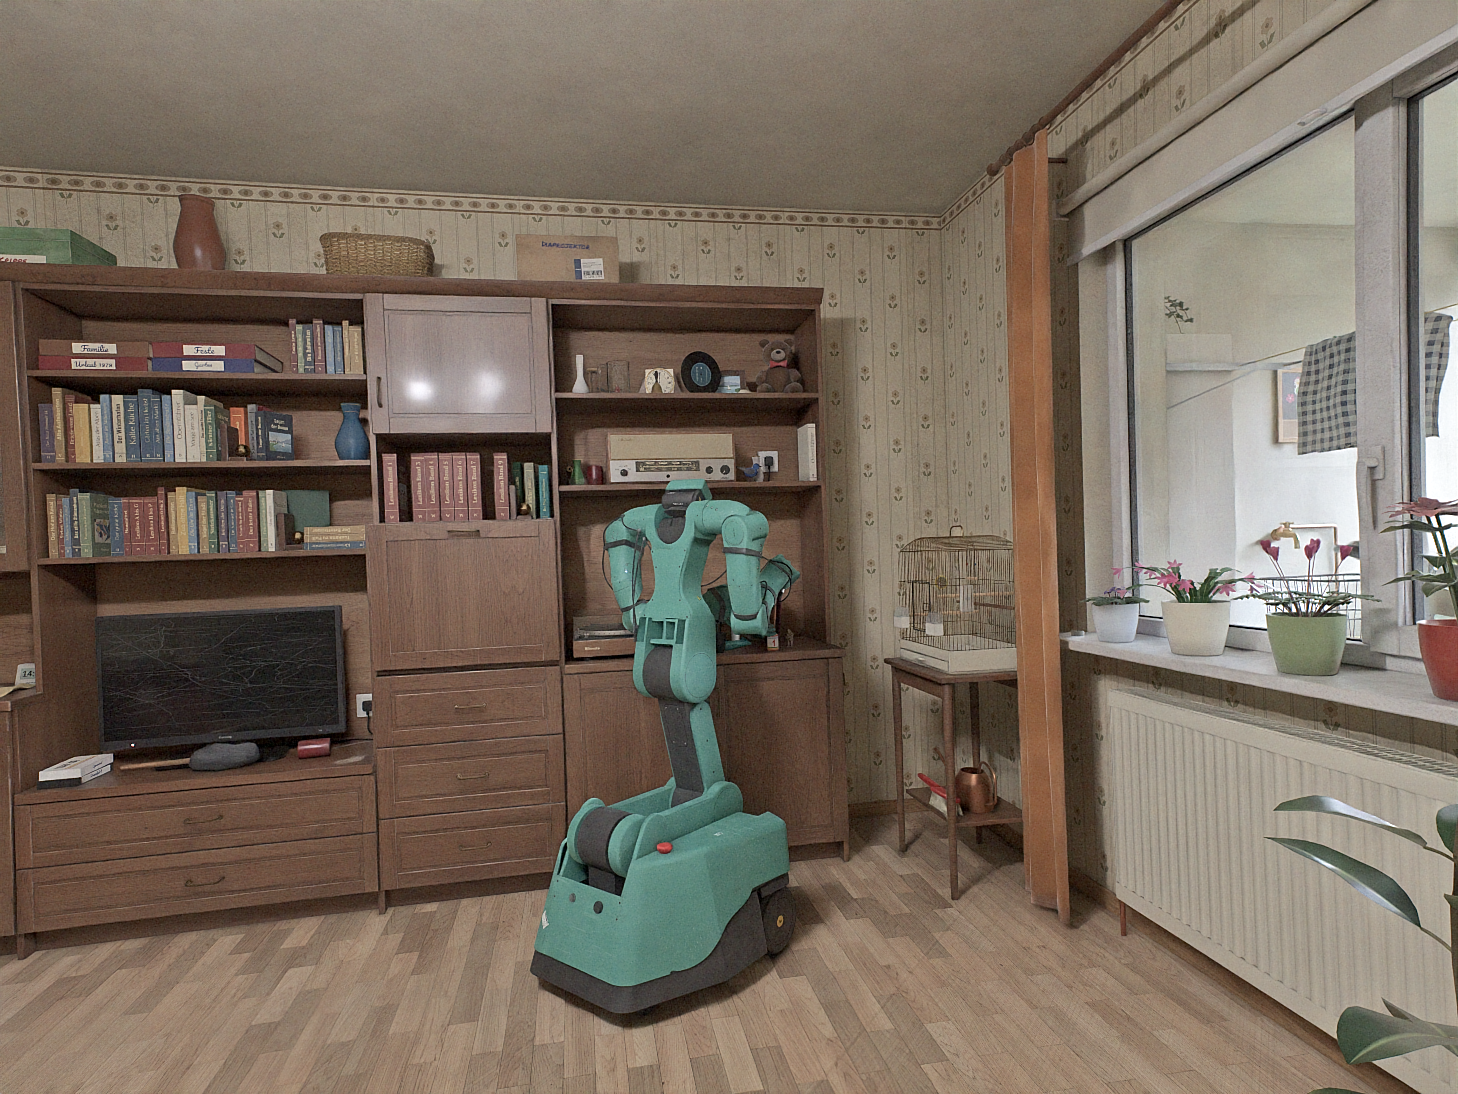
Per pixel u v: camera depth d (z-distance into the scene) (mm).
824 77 2477
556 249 2932
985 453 3219
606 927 2052
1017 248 2518
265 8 2109
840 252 3453
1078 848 2720
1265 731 1822
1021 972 2214
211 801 2604
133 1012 2201
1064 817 2416
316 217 3082
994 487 3160
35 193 2921
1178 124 2101
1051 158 2633
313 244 3081
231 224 3031
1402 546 1726
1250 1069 1807
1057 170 2699
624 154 2905
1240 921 1921
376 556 2678
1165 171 2200
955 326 3430
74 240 2683
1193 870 2053
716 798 2372
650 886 2056
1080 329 2610
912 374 3515
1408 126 1714
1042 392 2406
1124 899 2314
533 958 2191
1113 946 2340
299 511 2969
